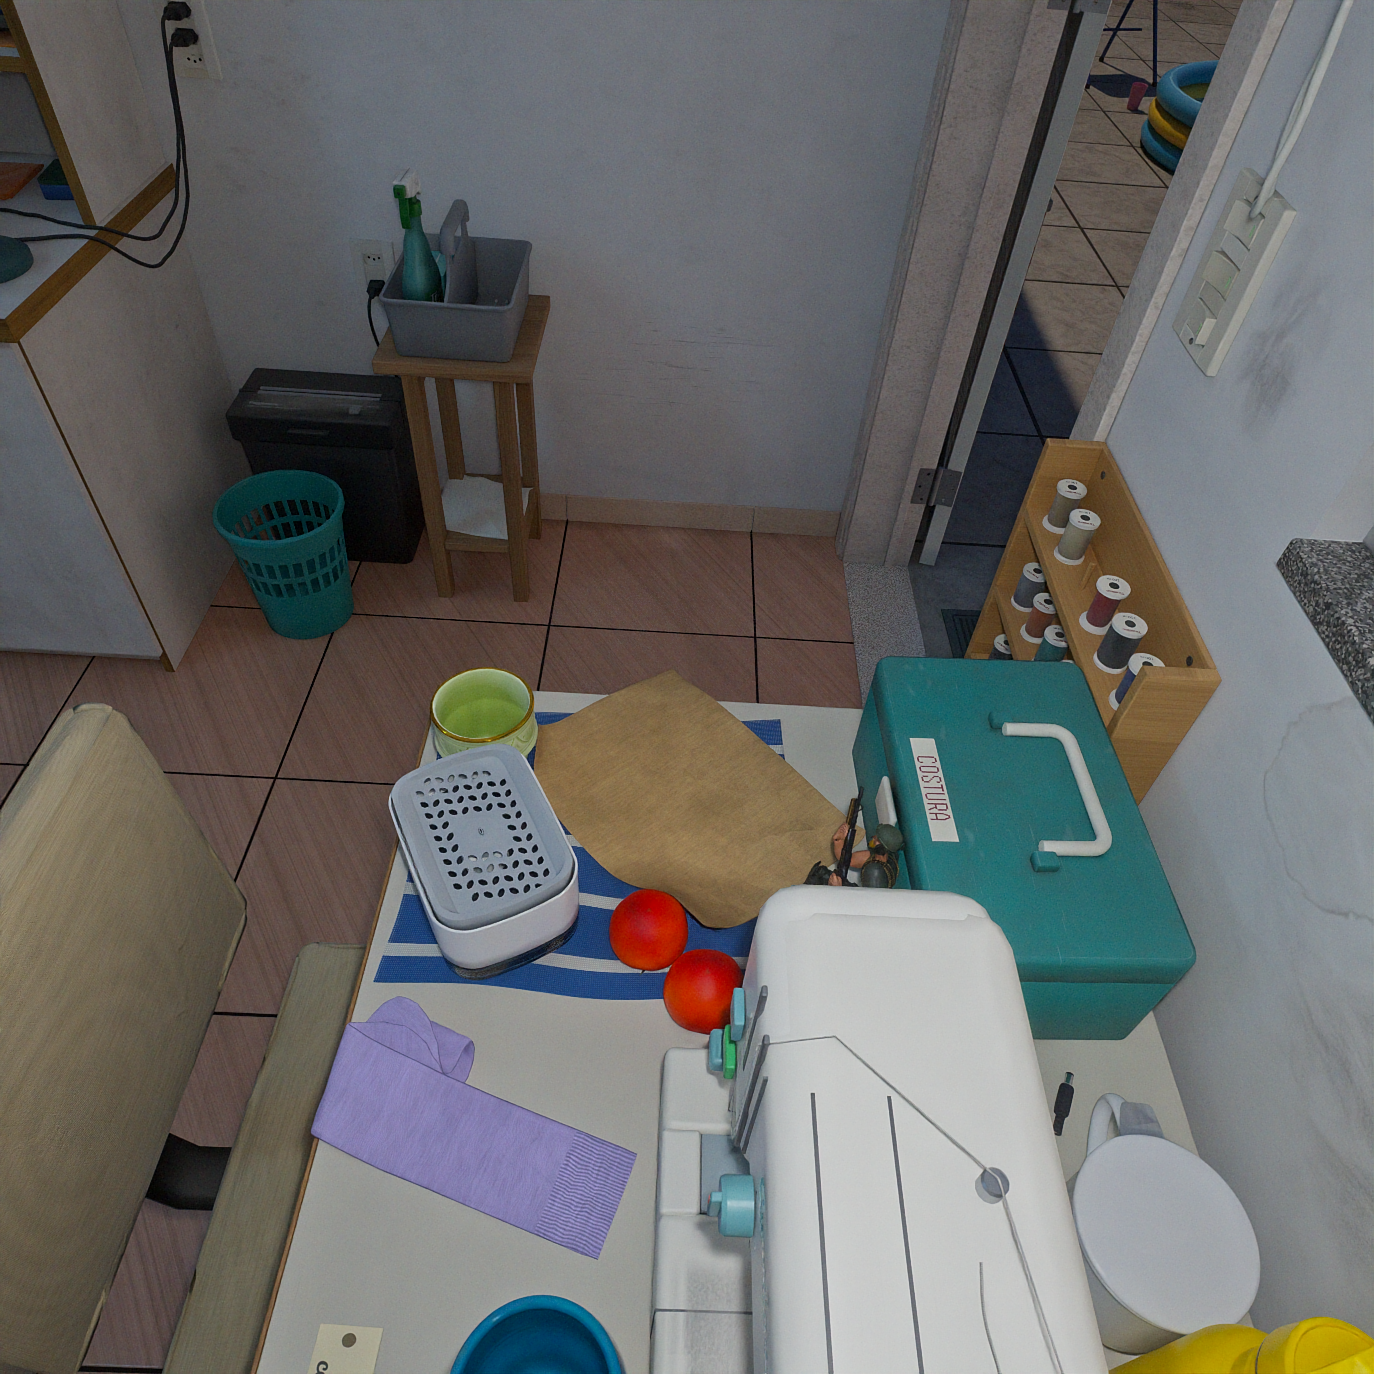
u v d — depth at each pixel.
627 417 2.081
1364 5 0.589
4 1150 0.583
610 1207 0.587
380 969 0.683
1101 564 0.884
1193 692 0.702
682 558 2.206
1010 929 0.607
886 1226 0.325
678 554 2.215
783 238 1.801
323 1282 0.554
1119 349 0.861
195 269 1.865
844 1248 0.319
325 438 1.885
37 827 0.624
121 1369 1.134
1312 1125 0.579
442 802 0.686
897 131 1.667
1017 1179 0.338
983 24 1.468
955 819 0.663
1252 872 0.650
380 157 1.713
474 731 0.815
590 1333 0.489
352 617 2.010
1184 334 0.760
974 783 0.686
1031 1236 0.325
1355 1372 0.355
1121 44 5.648
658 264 1.841
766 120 1.658
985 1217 0.329
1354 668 0.549
